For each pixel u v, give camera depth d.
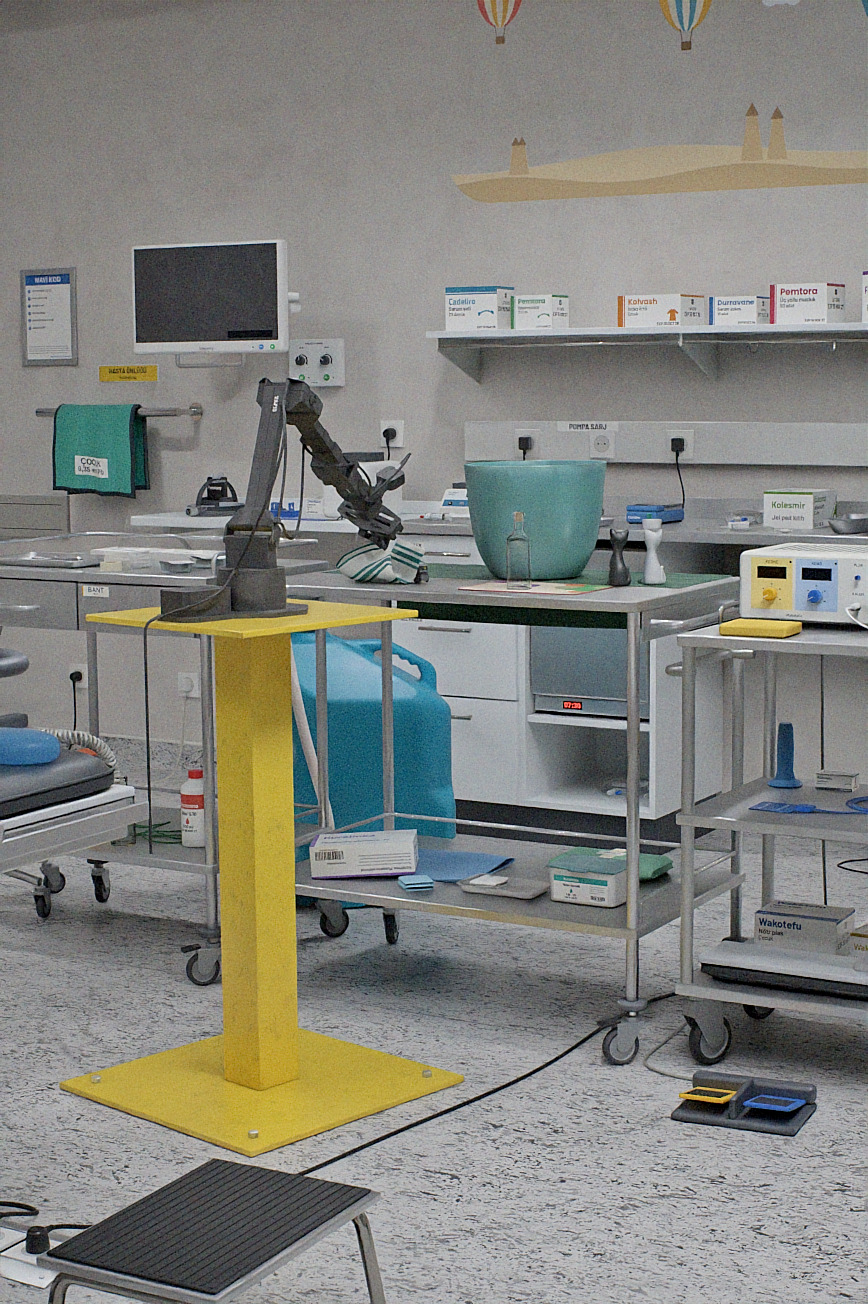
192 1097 3.915
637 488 6.332
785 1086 3.844
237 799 3.909
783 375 6.062
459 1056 4.186
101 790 3.019
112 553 4.795
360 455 6.513
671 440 6.175
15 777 2.864
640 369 6.284
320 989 4.658
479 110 6.456
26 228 7.397
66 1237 3.285
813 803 4.116
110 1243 2.727
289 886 3.961
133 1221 2.797
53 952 4.975
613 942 5.026
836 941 4.187
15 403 7.508
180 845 4.863
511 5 6.361
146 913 5.339
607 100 6.240
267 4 6.796
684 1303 3.046
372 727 5.311
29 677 7.616
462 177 6.510
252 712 3.860
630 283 6.269
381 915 5.302
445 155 6.532
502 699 6.571
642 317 6.030
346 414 6.817
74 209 7.281
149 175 7.105
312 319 6.842
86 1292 3.099
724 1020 4.119
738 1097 3.773
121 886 5.629
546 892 4.387
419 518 6.327
